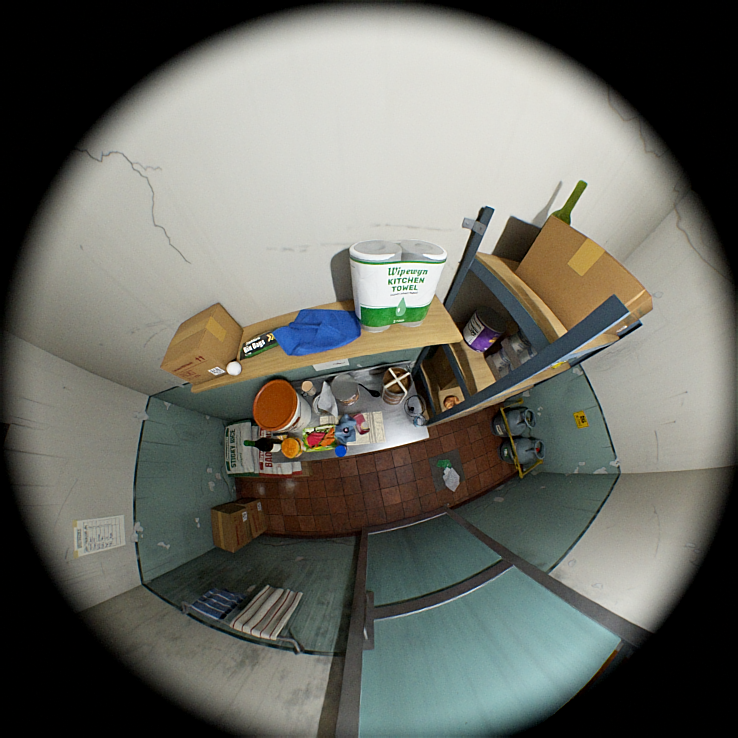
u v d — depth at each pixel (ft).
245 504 3.571
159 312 0.819
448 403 2.795
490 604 0.701
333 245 1.055
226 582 1.199
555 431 3.134
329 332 1.384
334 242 1.032
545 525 1.527
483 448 5.205
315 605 1.218
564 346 0.571
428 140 0.359
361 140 0.369
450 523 3.238
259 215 0.650
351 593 1.543
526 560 1.104
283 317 1.568
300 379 3.153
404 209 0.840
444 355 2.631
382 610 1.078
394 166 0.536
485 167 0.451
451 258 1.292
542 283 0.770
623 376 1.131
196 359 0.922
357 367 3.203
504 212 0.753
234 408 3.844
